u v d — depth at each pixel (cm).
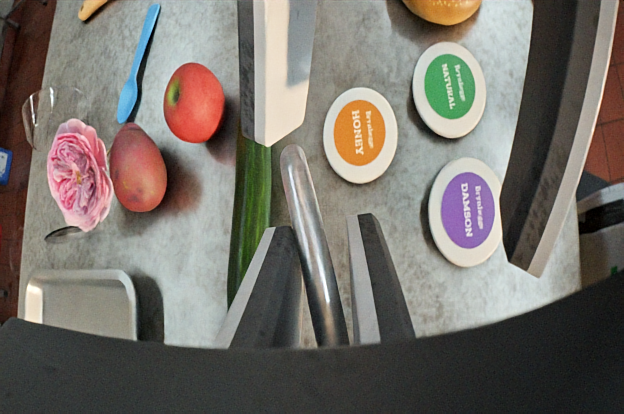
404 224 24.2
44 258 52.7
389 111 25.5
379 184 26.2
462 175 20.7
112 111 49.3
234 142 35.9
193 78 32.7
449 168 21.6
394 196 25.2
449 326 20.1
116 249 43.1
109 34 54.3
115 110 49.0
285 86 7.5
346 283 26.2
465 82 21.5
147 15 48.3
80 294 45.4
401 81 26.4
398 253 24.0
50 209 54.3
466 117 21.2
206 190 36.8
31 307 48.9
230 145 36.1
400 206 24.7
